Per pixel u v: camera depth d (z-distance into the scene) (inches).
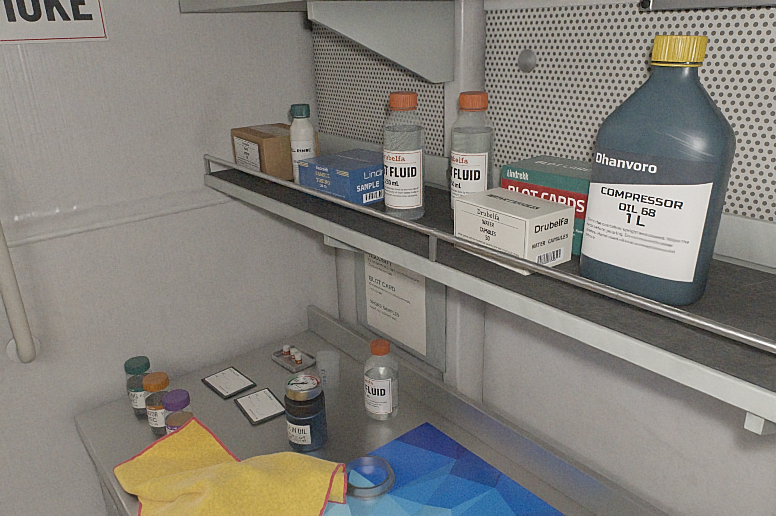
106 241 42.79
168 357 48.14
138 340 46.20
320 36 47.43
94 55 39.24
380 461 37.39
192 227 46.54
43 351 42.07
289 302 54.15
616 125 20.76
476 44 34.98
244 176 41.65
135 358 43.20
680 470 33.32
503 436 37.84
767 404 16.20
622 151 20.68
